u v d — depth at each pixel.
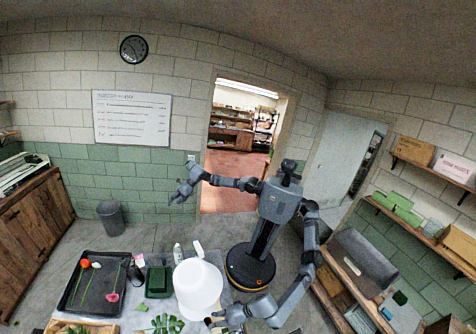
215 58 1.311
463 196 0.516
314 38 0.948
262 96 5.942
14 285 0.431
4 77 0.559
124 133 1.328
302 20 0.765
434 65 0.526
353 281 0.944
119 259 0.638
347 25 0.646
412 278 0.740
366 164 3.789
